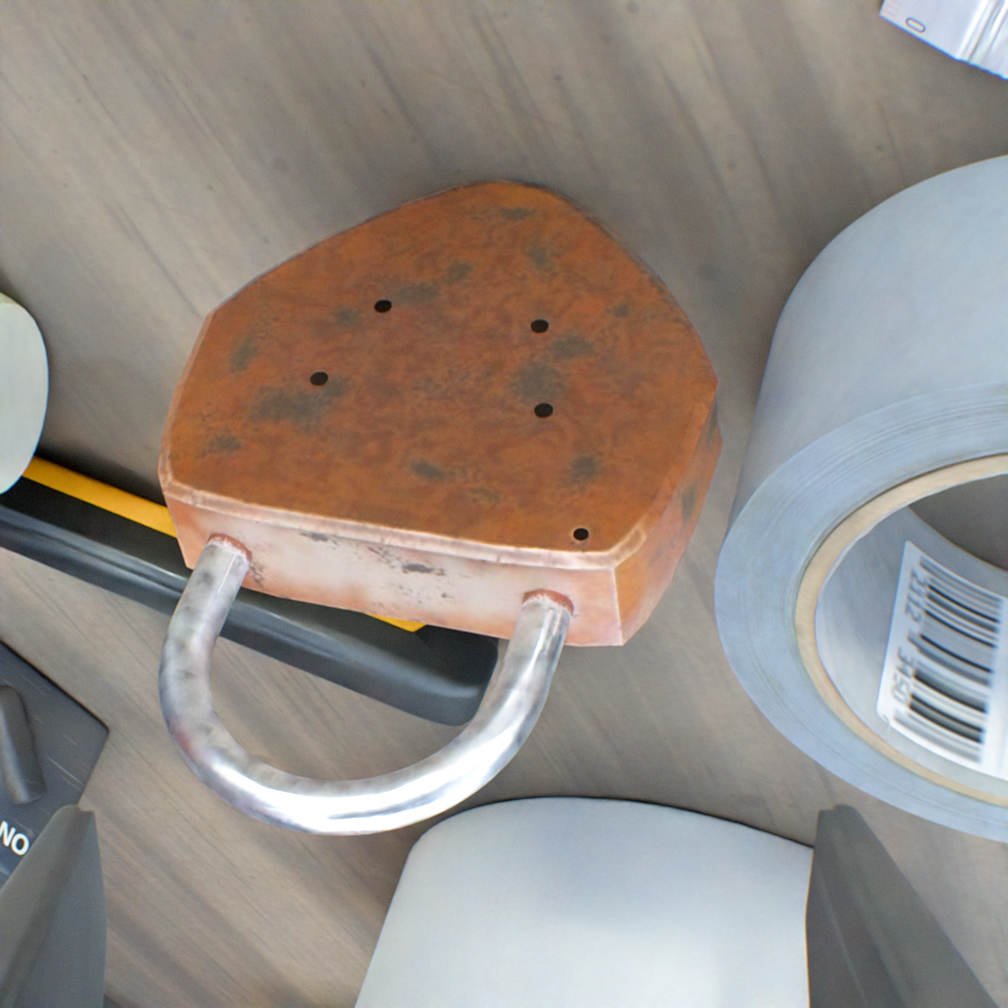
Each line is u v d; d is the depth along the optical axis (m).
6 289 0.306
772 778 0.361
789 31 0.206
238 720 0.421
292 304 0.235
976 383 0.188
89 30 0.246
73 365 0.319
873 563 0.263
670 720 0.355
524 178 0.244
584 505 0.207
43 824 0.428
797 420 0.214
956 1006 0.107
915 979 0.110
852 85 0.210
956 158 0.213
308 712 0.405
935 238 0.209
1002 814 0.260
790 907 0.371
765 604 0.236
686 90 0.220
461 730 0.388
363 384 0.224
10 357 0.304
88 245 0.288
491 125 0.237
